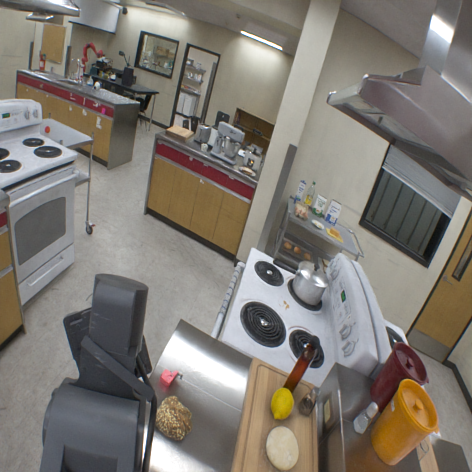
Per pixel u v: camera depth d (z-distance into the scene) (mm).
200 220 3214
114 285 211
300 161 2909
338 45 2385
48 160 1562
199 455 647
